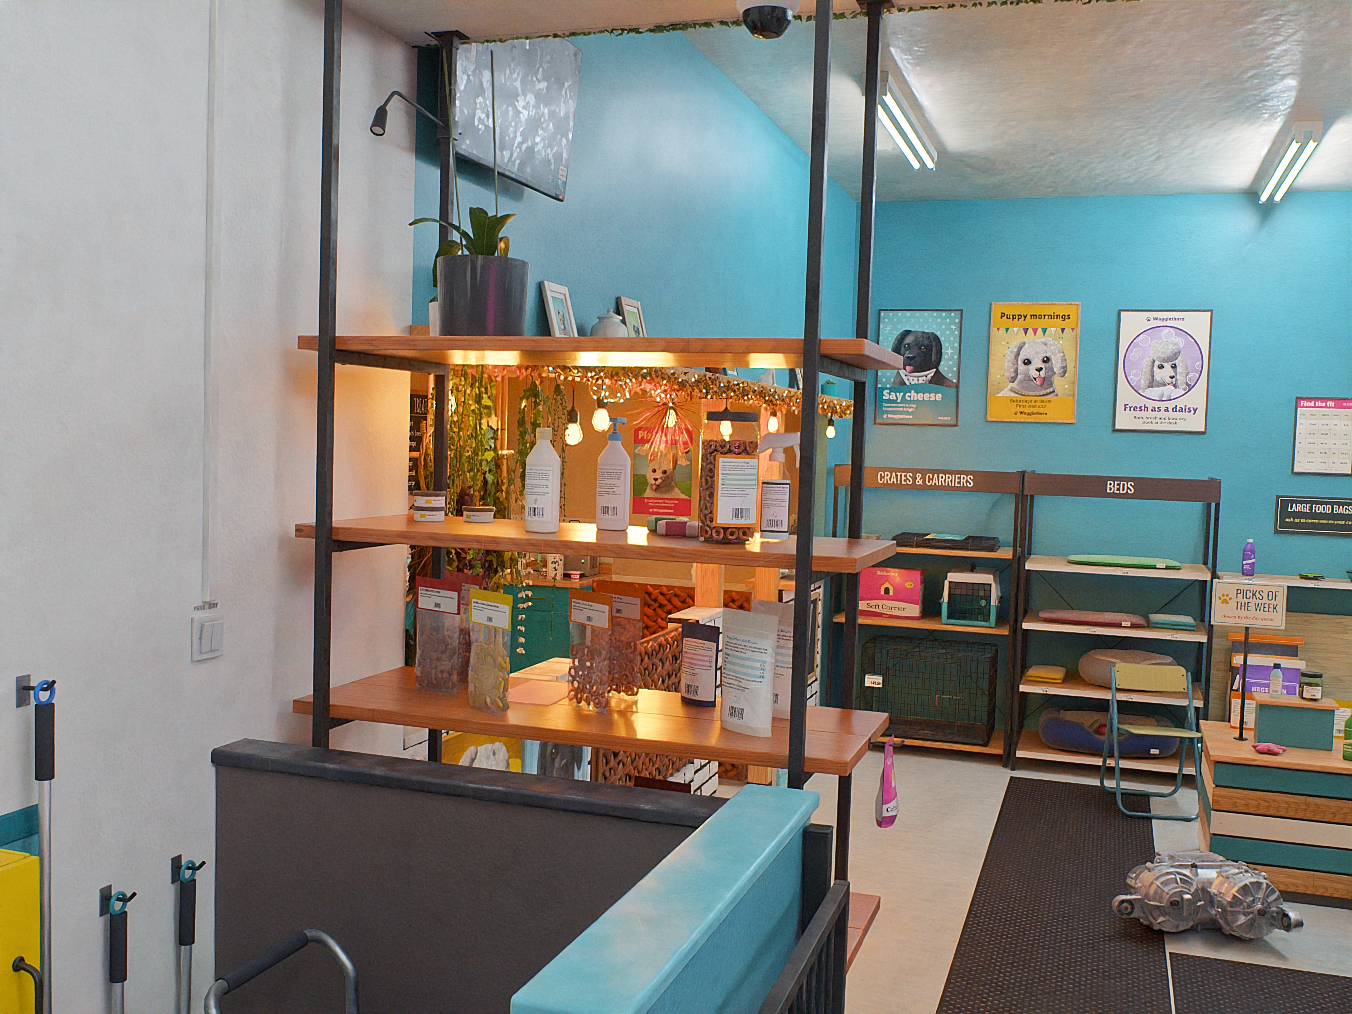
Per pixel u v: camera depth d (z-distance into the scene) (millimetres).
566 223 3960
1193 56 4957
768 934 1964
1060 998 4344
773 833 1974
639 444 8757
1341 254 7355
